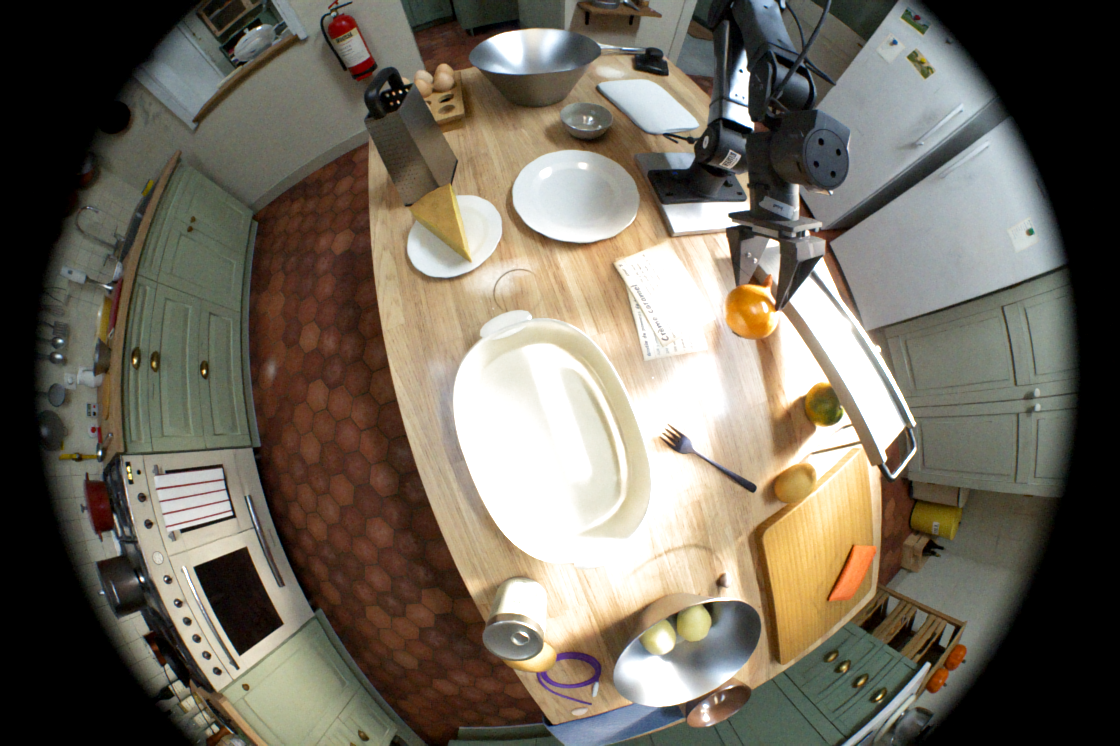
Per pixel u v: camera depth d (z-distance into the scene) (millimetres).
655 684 287
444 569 1093
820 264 439
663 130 459
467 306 423
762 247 326
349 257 1264
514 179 451
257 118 742
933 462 835
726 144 294
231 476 846
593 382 402
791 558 349
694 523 386
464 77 499
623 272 426
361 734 581
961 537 626
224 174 885
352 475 1138
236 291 1092
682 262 431
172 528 406
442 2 1354
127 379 365
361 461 1147
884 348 1188
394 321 420
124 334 353
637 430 349
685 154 446
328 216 1302
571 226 426
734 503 389
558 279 428
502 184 450
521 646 263
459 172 454
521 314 363
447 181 432
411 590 1074
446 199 380
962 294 494
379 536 1106
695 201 426
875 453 249
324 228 1292
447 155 413
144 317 464
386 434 1163
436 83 418
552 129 468
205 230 812
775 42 139
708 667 290
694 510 388
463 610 1067
